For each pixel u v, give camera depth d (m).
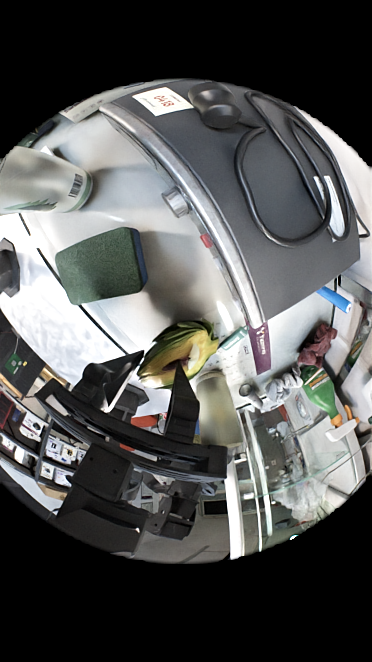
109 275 0.121
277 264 0.097
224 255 0.095
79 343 0.378
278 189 0.063
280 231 0.082
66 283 0.121
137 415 0.678
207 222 0.082
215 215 0.079
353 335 0.167
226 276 0.126
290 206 0.069
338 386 0.227
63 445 0.885
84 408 0.073
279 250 0.091
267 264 0.098
